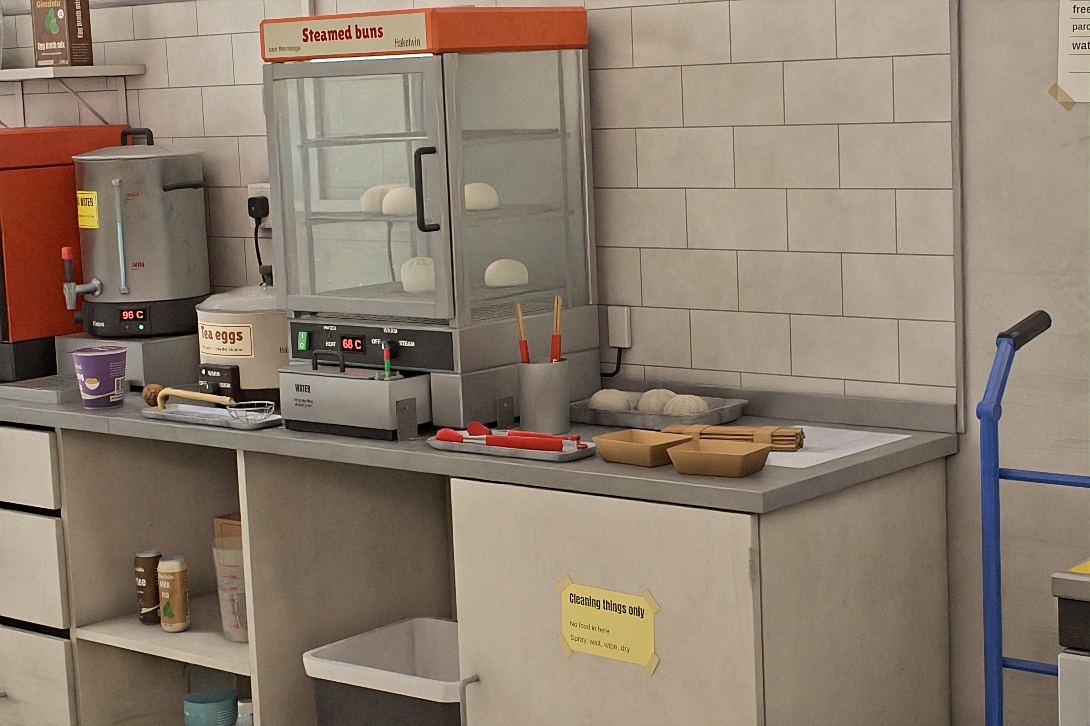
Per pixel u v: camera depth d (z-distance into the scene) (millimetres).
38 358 4241
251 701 3924
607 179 3631
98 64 4481
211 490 4188
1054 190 3101
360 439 3427
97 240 4109
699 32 3467
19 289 4198
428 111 3329
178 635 3871
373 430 3419
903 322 3288
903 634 3203
